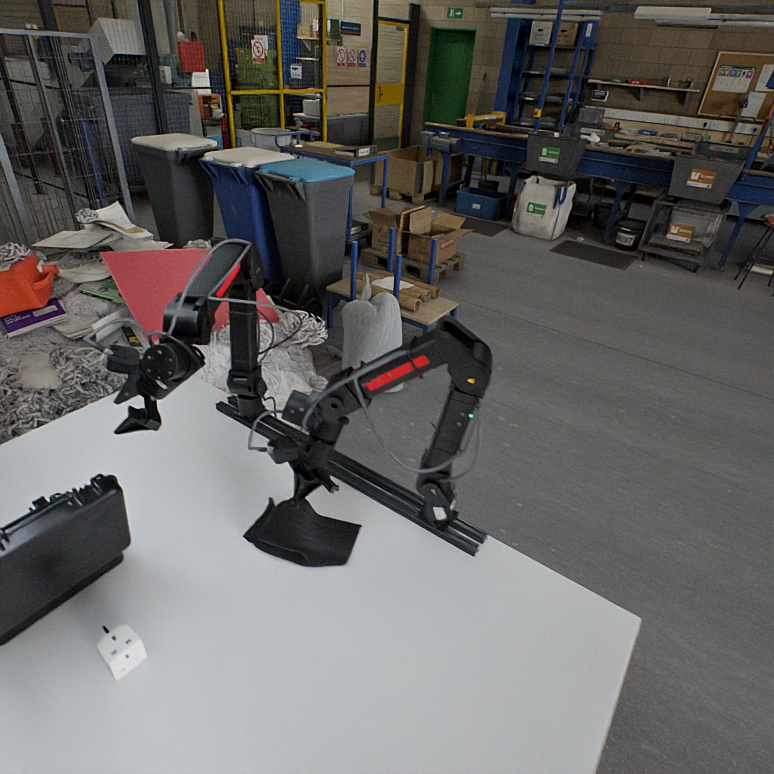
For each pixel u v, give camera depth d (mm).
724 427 3006
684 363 3633
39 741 704
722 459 2756
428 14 8870
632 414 3060
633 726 1613
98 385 1952
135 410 898
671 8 4646
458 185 7622
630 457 2723
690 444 2850
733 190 5017
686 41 7088
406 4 9009
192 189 4116
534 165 5664
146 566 945
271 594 913
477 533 1032
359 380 884
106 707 745
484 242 5700
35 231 5097
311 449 968
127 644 774
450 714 765
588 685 814
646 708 1661
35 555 711
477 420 881
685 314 4364
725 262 5326
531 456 2679
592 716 775
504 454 2679
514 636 875
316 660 820
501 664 833
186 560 961
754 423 3060
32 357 2107
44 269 2192
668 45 7216
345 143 8790
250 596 907
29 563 710
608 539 2243
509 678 815
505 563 1000
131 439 1235
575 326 4031
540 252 5526
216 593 908
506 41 7915
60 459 1163
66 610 864
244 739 722
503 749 731
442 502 981
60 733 714
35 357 2111
